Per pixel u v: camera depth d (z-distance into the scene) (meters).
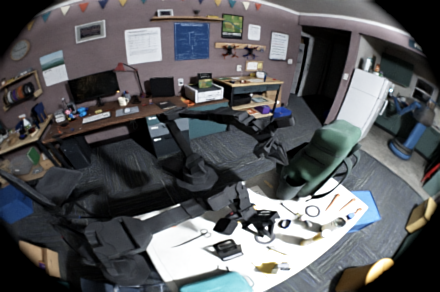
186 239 0.578
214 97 2.069
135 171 1.807
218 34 1.871
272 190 0.810
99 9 0.996
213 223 0.652
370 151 2.161
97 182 1.612
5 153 1.289
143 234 0.274
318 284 0.664
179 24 1.572
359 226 0.989
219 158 2.043
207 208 0.355
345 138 0.492
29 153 1.379
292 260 0.468
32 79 1.115
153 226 0.300
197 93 1.930
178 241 0.567
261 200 0.758
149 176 1.756
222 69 2.298
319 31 2.895
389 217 1.077
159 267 0.450
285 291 0.673
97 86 1.506
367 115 1.968
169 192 1.585
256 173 1.833
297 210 0.694
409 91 2.110
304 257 0.473
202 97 1.995
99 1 0.901
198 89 2.037
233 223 0.351
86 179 1.628
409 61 1.699
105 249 0.211
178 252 0.521
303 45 3.349
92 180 1.627
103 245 0.218
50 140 1.149
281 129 2.660
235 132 2.547
